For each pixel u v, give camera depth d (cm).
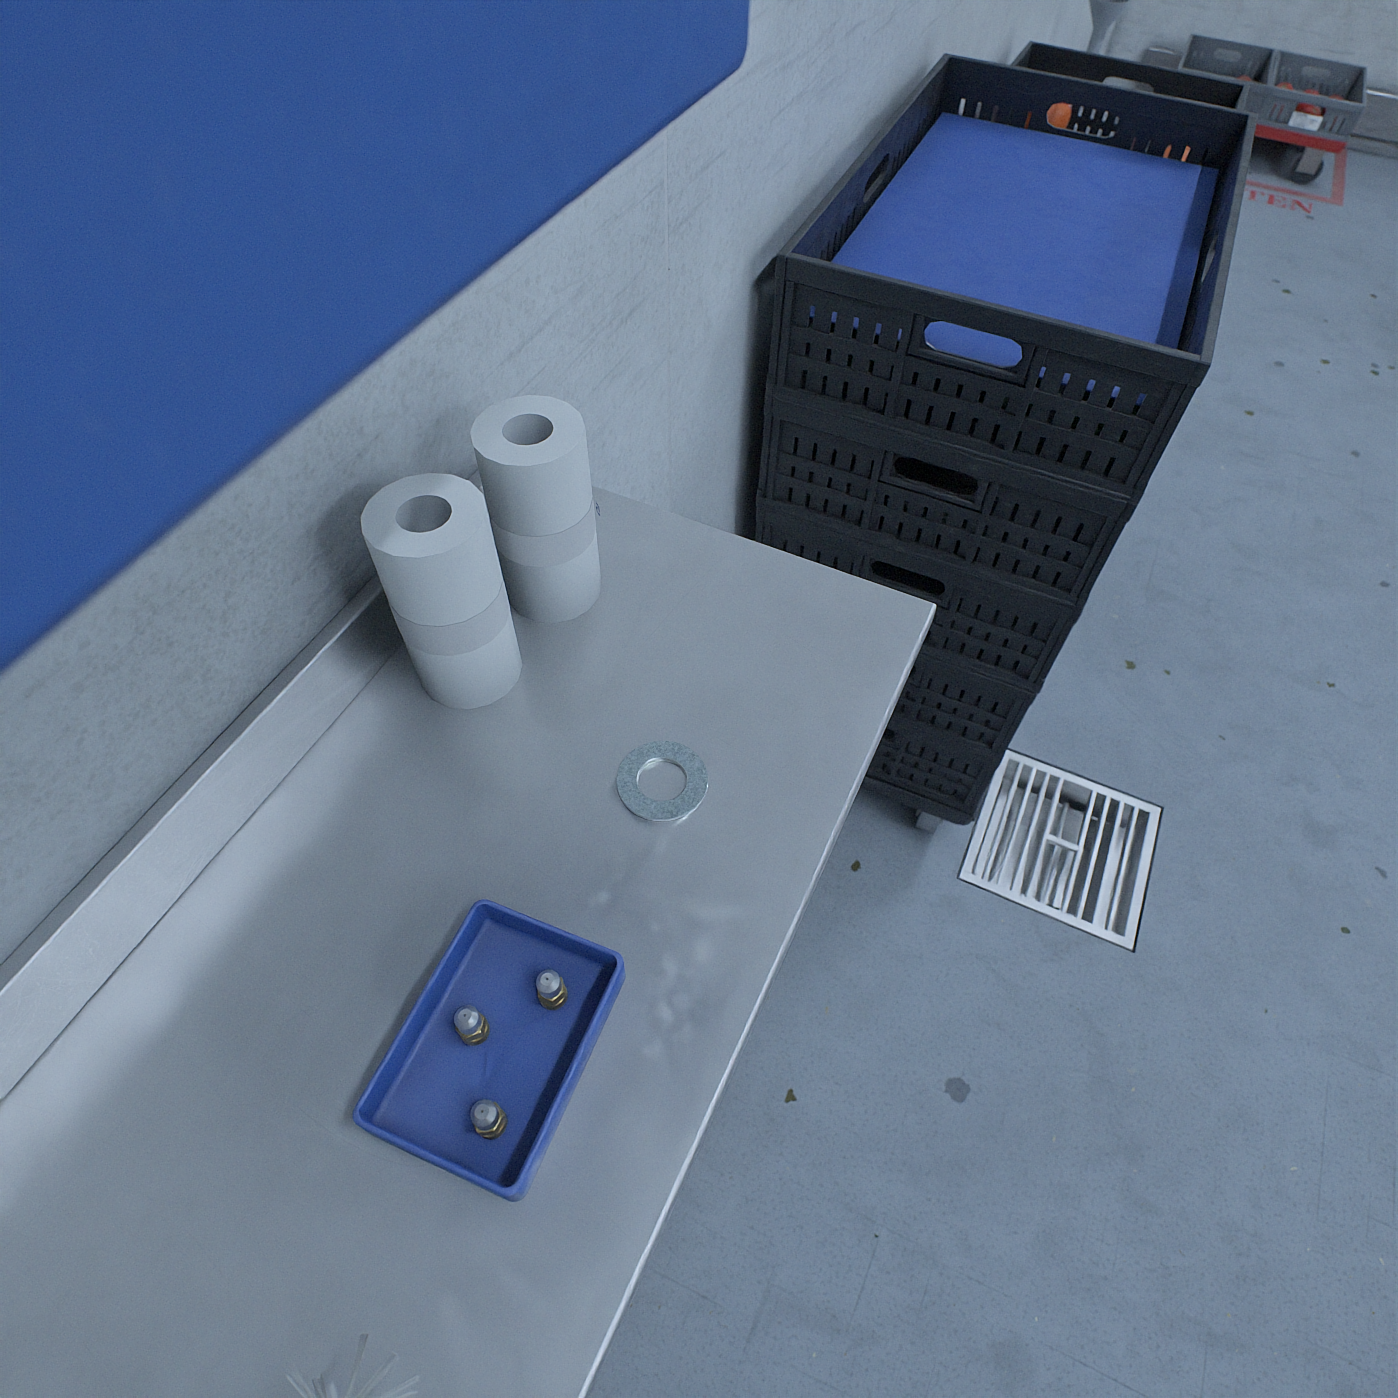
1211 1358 111.1
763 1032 134.5
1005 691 115.1
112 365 12.9
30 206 11.1
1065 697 172.9
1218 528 202.2
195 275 13.5
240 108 13.2
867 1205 121.0
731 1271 116.2
